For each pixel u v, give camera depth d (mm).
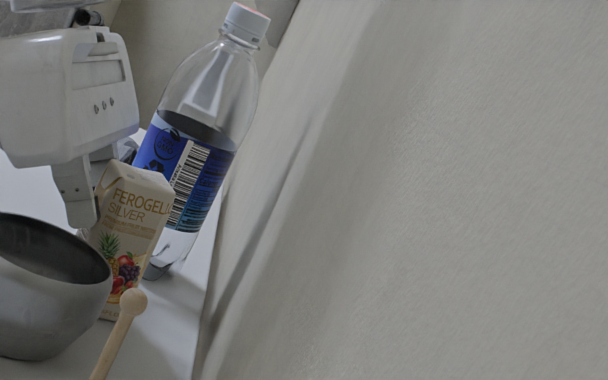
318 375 371
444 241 295
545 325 204
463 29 391
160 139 729
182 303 746
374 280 353
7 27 2166
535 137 259
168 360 644
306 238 528
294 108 886
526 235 236
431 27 453
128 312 427
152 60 2792
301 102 851
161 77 2805
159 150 729
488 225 264
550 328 202
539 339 204
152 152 732
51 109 532
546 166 243
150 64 2795
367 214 411
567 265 207
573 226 212
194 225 753
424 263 304
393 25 559
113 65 675
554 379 190
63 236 608
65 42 536
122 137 670
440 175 330
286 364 435
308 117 755
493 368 220
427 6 485
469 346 239
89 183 600
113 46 617
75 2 606
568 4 280
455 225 291
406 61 475
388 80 499
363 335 335
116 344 432
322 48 880
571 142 234
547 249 220
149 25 2766
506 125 286
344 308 378
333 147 575
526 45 302
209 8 2759
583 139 228
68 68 537
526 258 229
